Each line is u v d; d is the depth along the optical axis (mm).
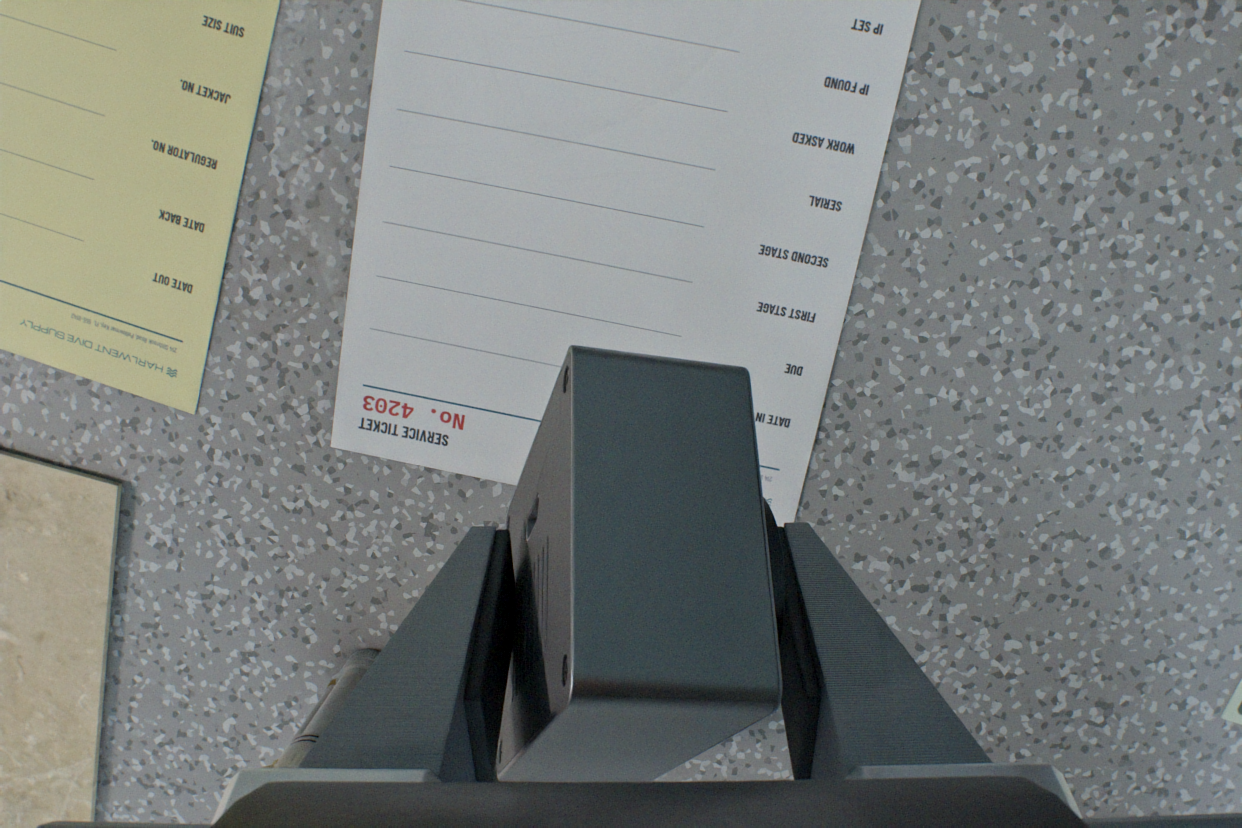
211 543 292
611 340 266
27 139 264
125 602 300
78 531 291
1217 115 240
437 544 286
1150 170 244
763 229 255
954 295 256
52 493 289
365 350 272
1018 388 261
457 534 285
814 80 245
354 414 277
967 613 279
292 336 273
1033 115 243
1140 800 291
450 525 284
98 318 276
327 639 297
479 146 255
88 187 266
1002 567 275
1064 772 290
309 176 261
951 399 264
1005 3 237
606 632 97
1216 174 243
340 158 260
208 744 311
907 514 273
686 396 114
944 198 250
